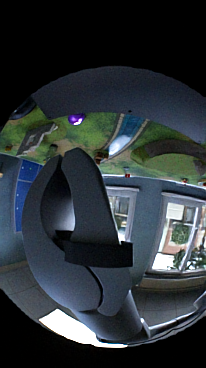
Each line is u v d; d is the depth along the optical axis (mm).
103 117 174
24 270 979
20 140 172
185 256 1254
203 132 73
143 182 1456
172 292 1136
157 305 881
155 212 1401
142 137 248
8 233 920
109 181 1621
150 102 65
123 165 533
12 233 1027
